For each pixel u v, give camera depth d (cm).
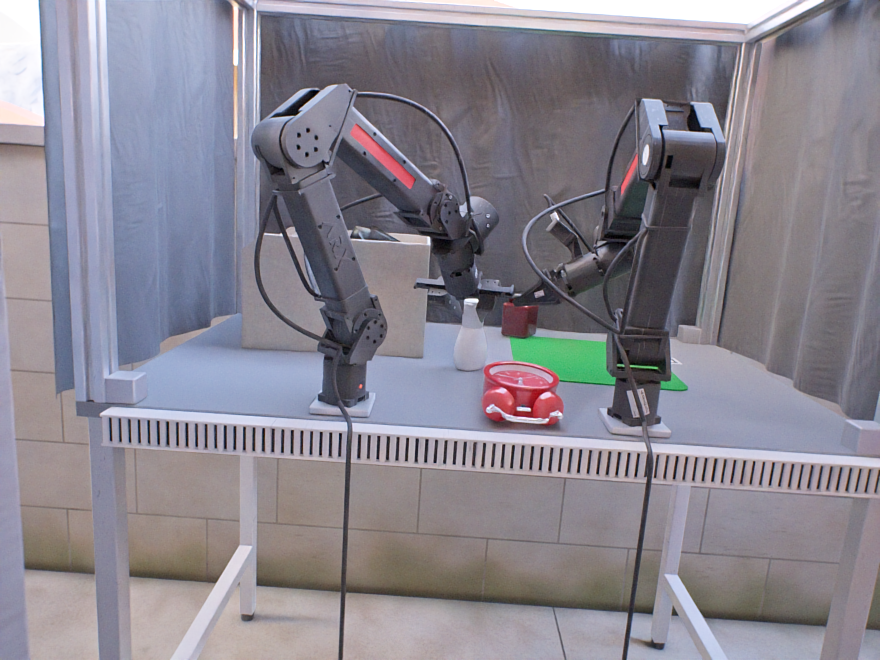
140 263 104.2
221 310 145.9
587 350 134.8
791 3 118.4
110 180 83.6
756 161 138.3
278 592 179.1
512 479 173.6
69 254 82.0
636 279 84.2
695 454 82.7
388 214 151.6
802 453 85.4
